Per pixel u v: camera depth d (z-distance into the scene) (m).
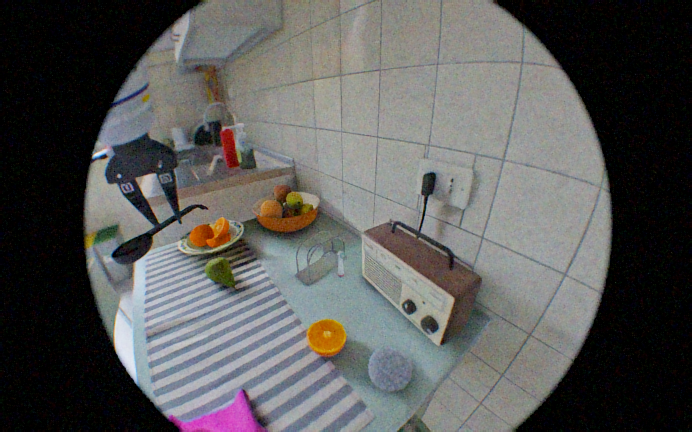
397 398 0.334
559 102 0.272
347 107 0.630
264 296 0.527
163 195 0.730
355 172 0.688
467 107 0.384
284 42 0.782
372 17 0.469
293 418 0.308
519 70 0.300
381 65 0.497
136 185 0.343
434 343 0.418
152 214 0.393
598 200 0.266
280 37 0.792
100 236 1.446
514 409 0.460
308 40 0.671
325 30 0.598
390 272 0.465
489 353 0.491
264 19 0.709
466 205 0.440
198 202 0.813
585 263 0.300
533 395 0.413
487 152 0.382
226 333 0.435
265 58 0.937
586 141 0.259
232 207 0.901
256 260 0.649
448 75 0.391
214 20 0.619
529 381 0.419
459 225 0.471
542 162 0.319
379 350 0.390
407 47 0.433
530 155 0.329
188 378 0.348
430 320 0.384
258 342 0.422
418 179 0.506
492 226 0.414
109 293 0.554
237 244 0.723
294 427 0.297
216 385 0.344
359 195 0.706
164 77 1.522
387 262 0.463
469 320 0.461
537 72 0.281
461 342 0.416
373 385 0.354
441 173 0.458
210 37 0.830
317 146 0.814
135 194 0.348
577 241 0.305
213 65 1.414
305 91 0.770
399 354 0.402
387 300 0.517
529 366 0.414
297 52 0.737
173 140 1.604
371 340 0.429
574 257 0.314
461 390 0.594
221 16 0.625
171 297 0.514
